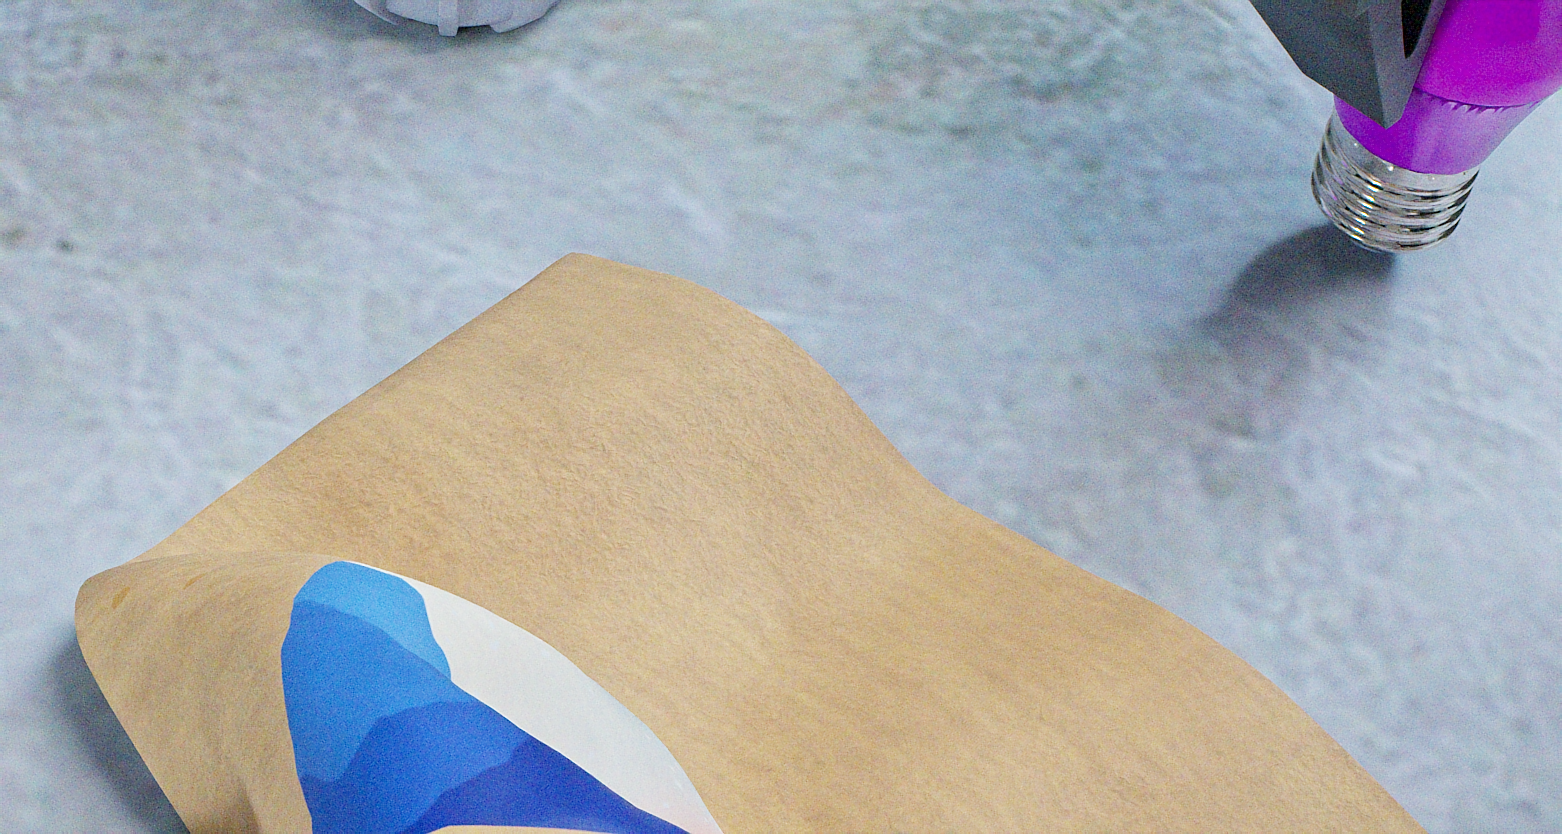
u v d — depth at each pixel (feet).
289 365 1.558
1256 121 1.662
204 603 1.302
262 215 1.617
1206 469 1.518
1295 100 1.672
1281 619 1.465
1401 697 1.439
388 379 1.532
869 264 1.597
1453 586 1.477
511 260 1.598
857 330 1.570
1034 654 1.407
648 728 1.342
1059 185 1.631
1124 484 1.513
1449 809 1.403
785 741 1.406
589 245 1.604
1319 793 1.362
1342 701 1.438
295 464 1.502
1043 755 1.376
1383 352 1.564
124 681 1.360
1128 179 1.634
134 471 1.520
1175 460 1.522
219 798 1.313
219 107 1.664
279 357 1.561
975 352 1.562
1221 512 1.503
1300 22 1.402
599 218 1.615
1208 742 1.372
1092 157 1.643
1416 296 1.587
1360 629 1.462
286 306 1.580
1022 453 1.524
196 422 1.537
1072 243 1.606
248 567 1.307
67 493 1.512
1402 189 1.535
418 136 1.650
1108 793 1.369
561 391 1.495
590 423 1.481
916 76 1.678
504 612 1.461
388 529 1.476
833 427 1.495
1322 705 1.437
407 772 1.147
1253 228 1.614
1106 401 1.544
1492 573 1.482
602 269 1.561
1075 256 1.601
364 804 1.153
